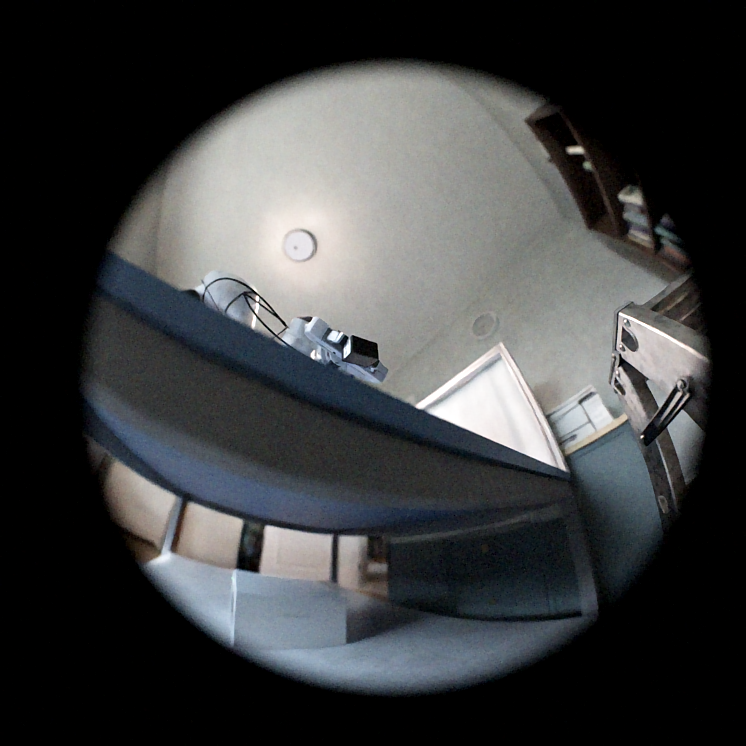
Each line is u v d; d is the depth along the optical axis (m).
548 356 1.263
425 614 0.550
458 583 0.676
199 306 0.096
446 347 2.299
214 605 0.320
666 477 0.141
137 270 0.068
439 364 2.278
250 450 0.089
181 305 0.087
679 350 0.090
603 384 0.878
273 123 0.821
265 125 0.816
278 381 0.116
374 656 0.262
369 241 1.749
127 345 0.060
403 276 2.028
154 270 1.448
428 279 2.055
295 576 1.364
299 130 0.924
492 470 0.229
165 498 1.251
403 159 1.204
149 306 0.070
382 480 0.131
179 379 0.078
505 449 0.264
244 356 0.105
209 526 1.455
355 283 2.063
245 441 0.090
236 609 0.245
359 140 1.063
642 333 0.143
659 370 0.131
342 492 0.123
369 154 1.162
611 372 0.262
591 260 1.114
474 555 0.708
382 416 0.152
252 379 0.111
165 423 0.064
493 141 1.018
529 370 1.359
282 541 1.522
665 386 0.126
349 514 0.550
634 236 0.563
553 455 0.579
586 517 0.458
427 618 0.507
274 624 0.270
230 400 0.095
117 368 0.052
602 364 0.914
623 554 0.289
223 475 0.302
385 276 2.022
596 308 1.026
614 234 0.707
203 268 1.671
